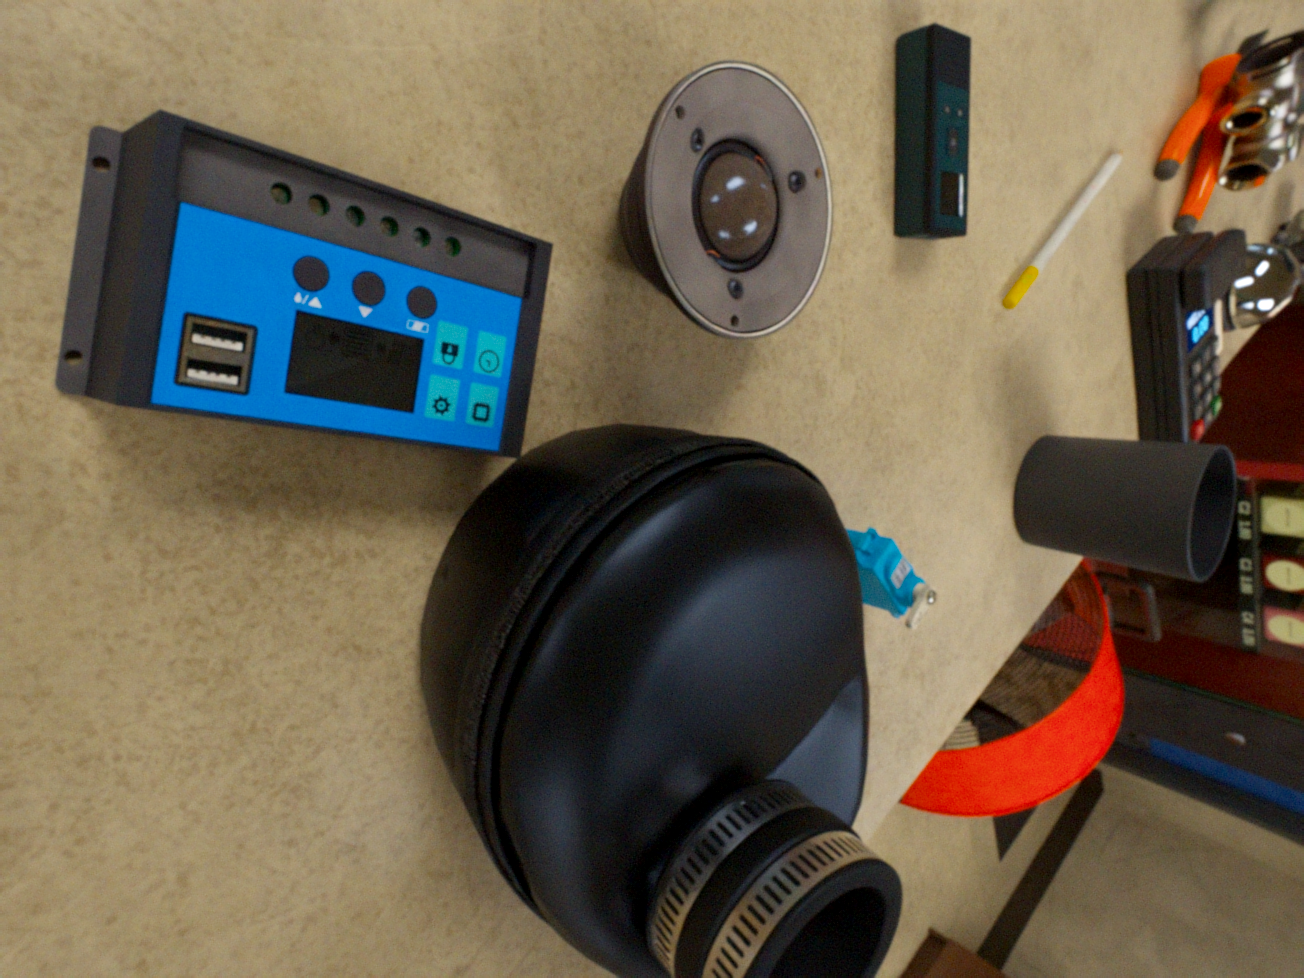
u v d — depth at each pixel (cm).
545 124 26.6
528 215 26.6
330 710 24.5
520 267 23.5
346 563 24.2
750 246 27.1
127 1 19.1
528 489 24.3
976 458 47.5
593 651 20.4
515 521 23.3
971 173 43.4
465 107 24.8
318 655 24.0
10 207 18.2
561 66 26.7
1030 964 288.0
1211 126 62.8
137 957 21.9
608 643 20.5
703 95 25.0
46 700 19.8
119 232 18.4
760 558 23.0
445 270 22.0
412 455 25.1
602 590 20.5
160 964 22.3
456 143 24.7
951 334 44.0
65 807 20.3
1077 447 49.1
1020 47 45.2
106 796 20.8
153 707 21.3
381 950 26.5
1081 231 52.9
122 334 17.3
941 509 45.7
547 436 28.2
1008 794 143.0
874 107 37.4
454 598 23.6
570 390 28.5
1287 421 154.5
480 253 22.6
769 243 28.5
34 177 18.4
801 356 36.3
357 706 25.0
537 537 22.1
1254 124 58.8
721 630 22.5
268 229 18.7
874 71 37.1
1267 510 171.0
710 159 26.2
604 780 21.2
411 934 27.2
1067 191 50.9
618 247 29.1
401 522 25.1
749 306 27.4
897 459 42.2
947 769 141.3
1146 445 46.6
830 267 36.8
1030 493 50.0
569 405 28.6
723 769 24.7
